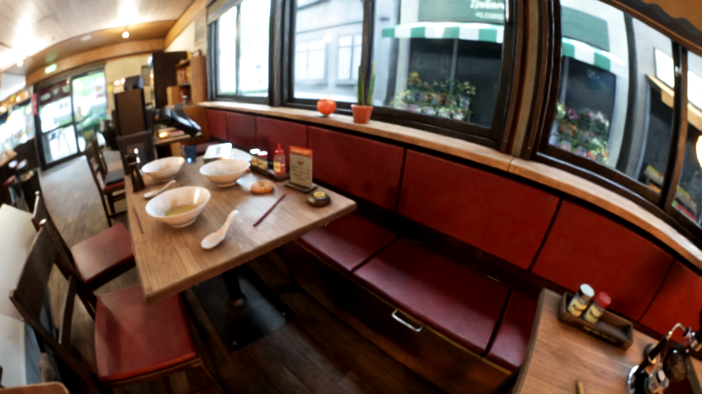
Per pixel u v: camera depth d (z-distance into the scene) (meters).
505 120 0.799
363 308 0.973
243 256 0.587
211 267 0.529
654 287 0.340
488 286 0.848
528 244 0.788
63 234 1.474
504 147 0.790
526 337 0.609
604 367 0.220
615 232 0.512
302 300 1.304
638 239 0.429
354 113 1.097
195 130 1.676
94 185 2.519
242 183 0.981
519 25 0.589
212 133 2.759
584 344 0.299
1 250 0.253
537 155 0.748
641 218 0.366
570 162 0.688
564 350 0.307
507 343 0.604
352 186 1.375
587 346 0.291
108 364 0.411
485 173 0.853
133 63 4.183
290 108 1.649
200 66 2.528
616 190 0.532
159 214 0.656
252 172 1.100
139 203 0.777
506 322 0.681
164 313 0.642
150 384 0.703
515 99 0.706
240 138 2.213
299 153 0.907
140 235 0.604
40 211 0.535
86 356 0.662
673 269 0.250
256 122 1.918
